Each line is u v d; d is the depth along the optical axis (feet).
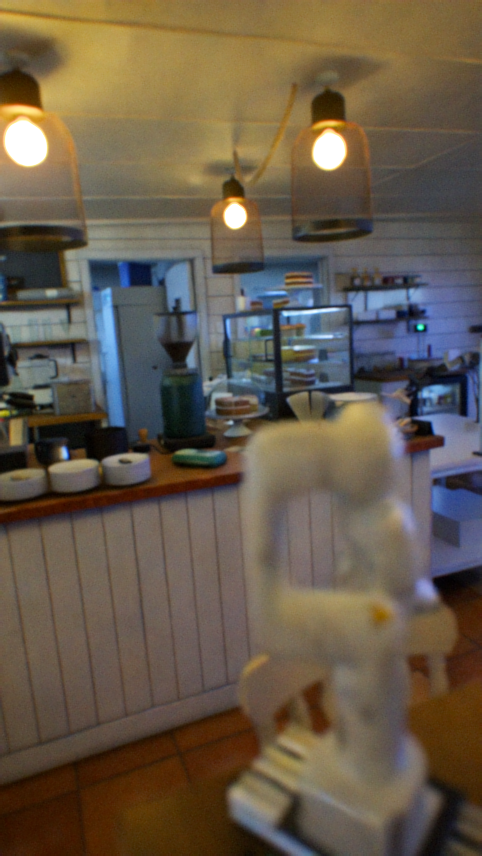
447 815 2.128
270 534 1.944
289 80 6.387
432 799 2.184
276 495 1.925
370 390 15.286
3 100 5.207
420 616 3.368
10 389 13.070
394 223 16.305
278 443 1.906
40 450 6.977
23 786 5.680
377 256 16.263
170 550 6.039
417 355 17.376
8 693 5.613
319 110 6.299
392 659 1.913
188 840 2.262
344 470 1.848
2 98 5.210
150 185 10.428
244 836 2.264
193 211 13.148
